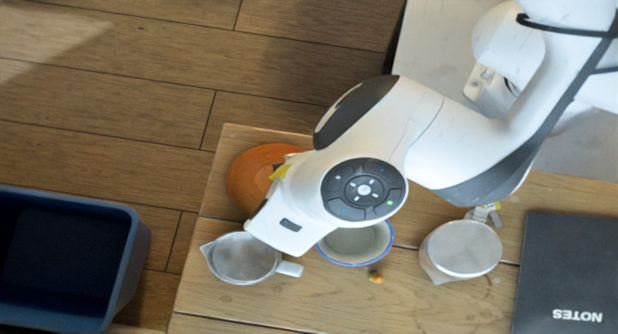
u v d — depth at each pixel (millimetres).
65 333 1845
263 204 1102
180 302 1392
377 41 2358
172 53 2360
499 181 1006
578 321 1373
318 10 2367
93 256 2313
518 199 1402
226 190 1406
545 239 1384
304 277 1394
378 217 964
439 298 1389
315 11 2366
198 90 2351
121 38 2364
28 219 2322
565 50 975
